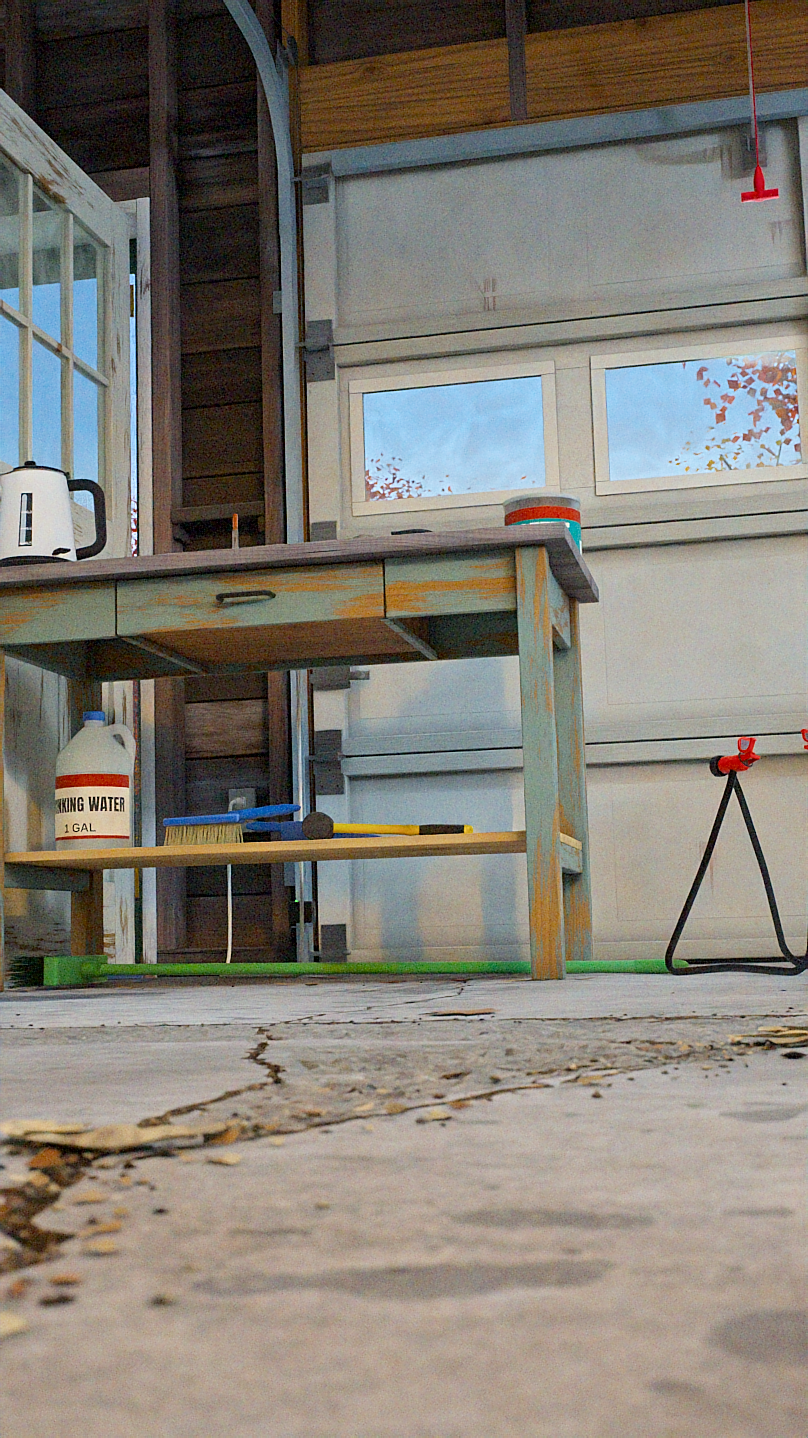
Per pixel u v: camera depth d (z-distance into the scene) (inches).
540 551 116.64
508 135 165.46
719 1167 20.92
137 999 96.73
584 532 160.36
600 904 157.17
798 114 160.27
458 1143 24.16
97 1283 14.78
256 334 176.74
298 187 171.90
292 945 164.40
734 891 154.61
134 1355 12.12
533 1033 53.21
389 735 163.60
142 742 169.69
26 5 184.58
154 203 176.86
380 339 167.33
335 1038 54.55
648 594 159.70
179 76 182.39
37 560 125.89
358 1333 12.60
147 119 182.57
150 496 172.77
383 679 164.38
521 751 159.12
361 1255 15.73
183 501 176.15
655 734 156.55
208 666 142.03
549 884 113.69
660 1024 54.33
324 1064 42.21
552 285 165.54
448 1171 21.27
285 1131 26.49
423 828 122.85
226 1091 33.95
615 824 157.74
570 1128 25.62
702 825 155.97
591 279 164.71
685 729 156.00
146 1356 12.08
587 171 166.14
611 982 103.54
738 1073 34.66
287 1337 12.54
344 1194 19.58
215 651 134.57
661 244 163.59
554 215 166.37
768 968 108.33
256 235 178.05
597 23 172.60
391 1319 13.04
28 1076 39.50
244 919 169.21
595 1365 11.46
